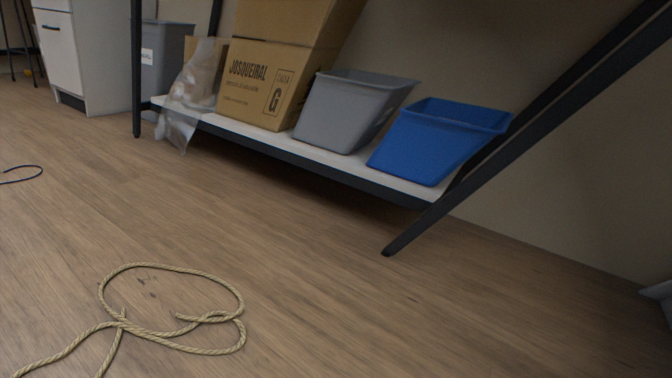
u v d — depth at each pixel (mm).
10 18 1752
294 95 750
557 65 590
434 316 543
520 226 755
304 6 623
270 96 786
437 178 594
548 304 589
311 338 486
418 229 590
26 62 1959
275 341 476
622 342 527
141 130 1230
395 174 645
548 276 660
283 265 624
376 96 611
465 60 674
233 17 1001
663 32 316
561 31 567
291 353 461
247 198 840
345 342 484
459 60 681
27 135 1094
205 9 1057
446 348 489
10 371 407
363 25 770
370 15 750
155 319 493
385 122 763
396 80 724
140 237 663
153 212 748
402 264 656
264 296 551
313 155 735
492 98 675
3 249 600
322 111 704
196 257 624
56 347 440
